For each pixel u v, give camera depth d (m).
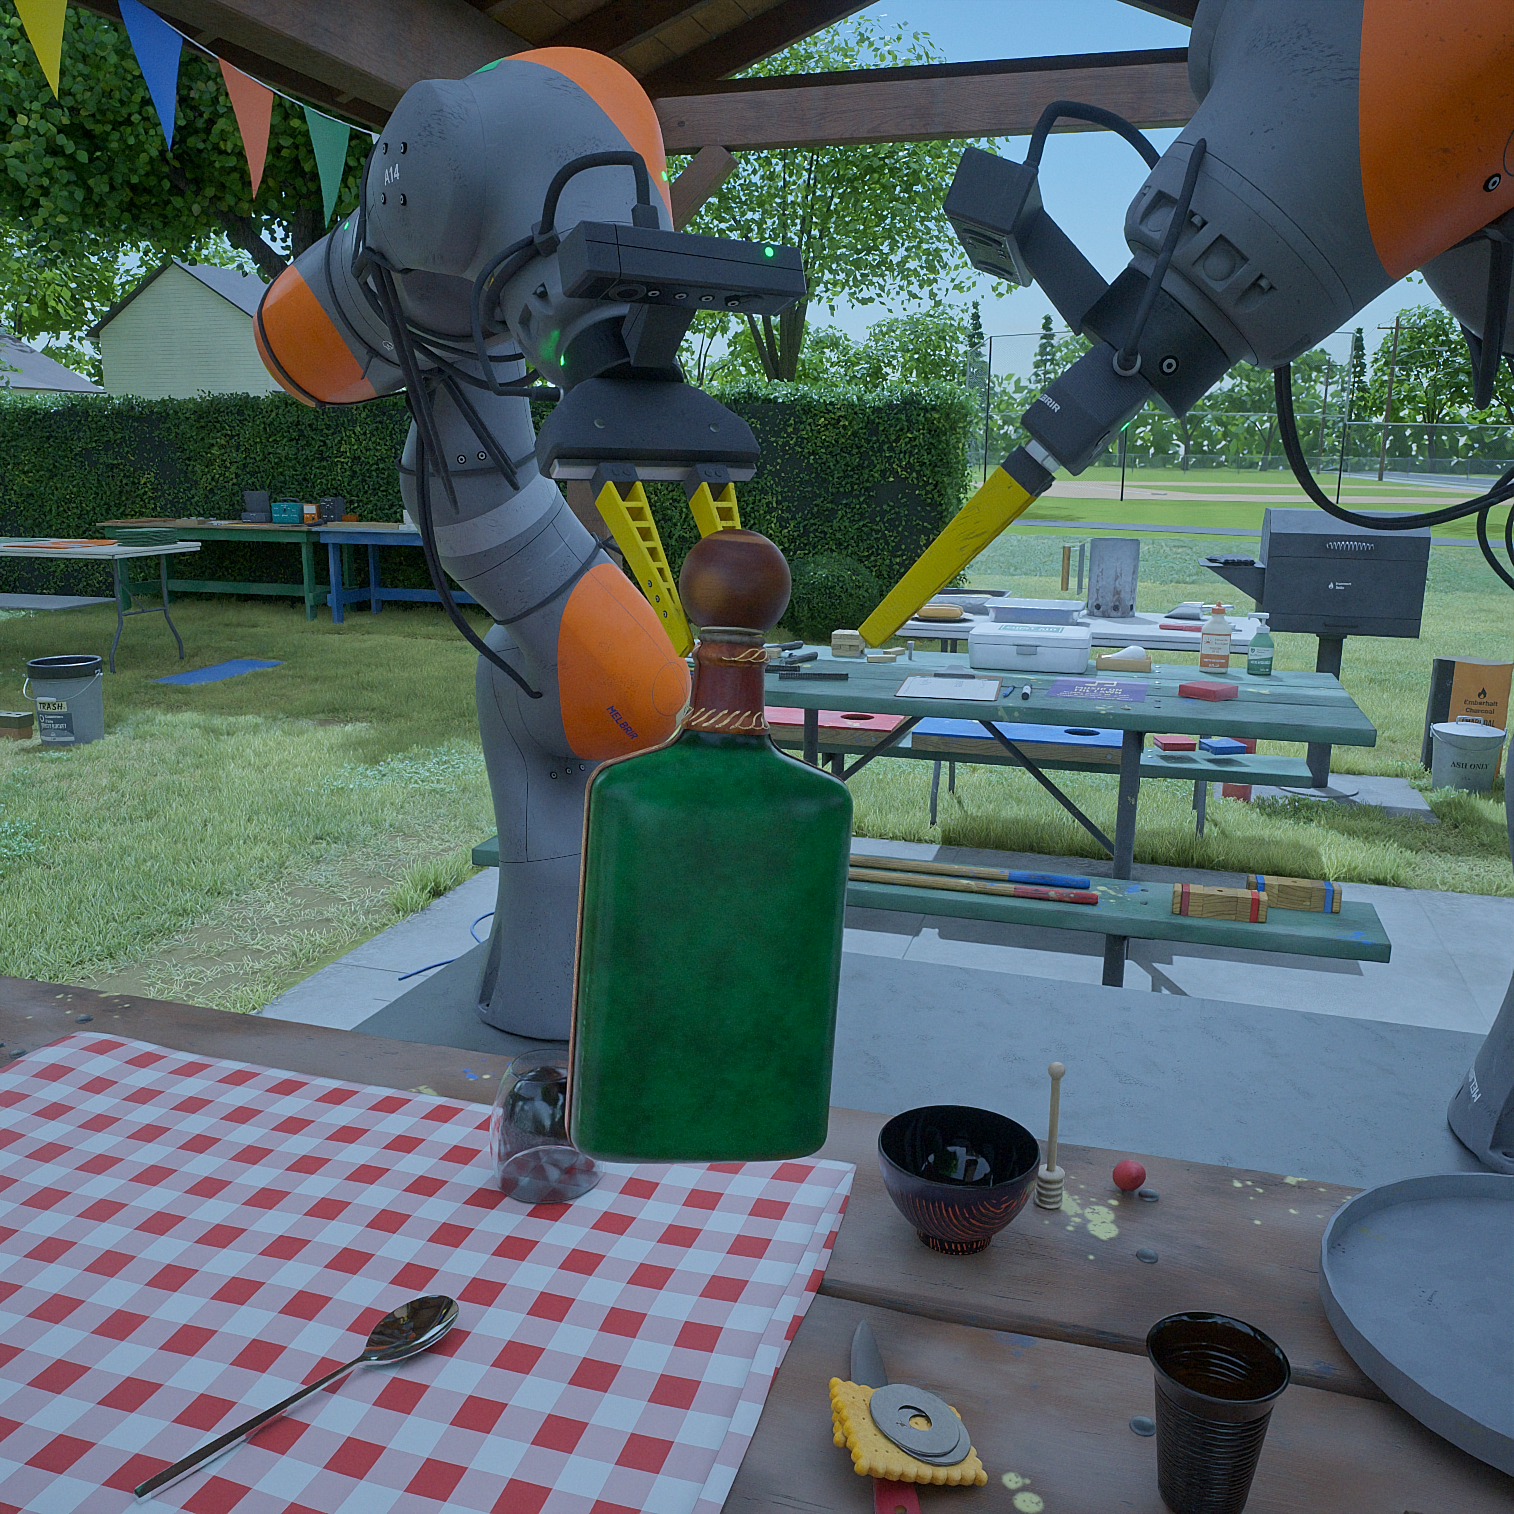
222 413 10.422
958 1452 0.674
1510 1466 0.653
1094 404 0.507
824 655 3.466
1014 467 0.544
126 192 10.457
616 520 0.654
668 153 4.000
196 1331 0.783
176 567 10.836
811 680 3.084
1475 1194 0.901
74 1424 0.704
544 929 1.329
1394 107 0.459
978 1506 0.660
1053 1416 0.723
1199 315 0.515
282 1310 0.804
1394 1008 3.092
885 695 2.900
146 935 3.470
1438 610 11.012
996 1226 0.848
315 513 9.914
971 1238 0.853
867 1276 0.849
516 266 0.683
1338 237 0.484
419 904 3.680
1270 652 3.200
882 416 8.885
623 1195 0.936
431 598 9.962
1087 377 0.512
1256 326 0.506
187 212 10.136
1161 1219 0.914
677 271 0.619
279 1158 0.979
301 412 10.224
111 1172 0.956
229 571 10.733
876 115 3.752
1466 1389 0.712
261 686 7.103
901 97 3.721
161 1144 0.996
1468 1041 1.335
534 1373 0.752
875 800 4.817
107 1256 0.855
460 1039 1.327
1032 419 0.509
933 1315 0.824
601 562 1.247
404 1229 0.892
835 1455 0.694
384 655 8.049
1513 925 3.649
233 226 10.260
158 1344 0.771
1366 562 4.757
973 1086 1.237
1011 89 3.631
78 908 3.645
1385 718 6.446
